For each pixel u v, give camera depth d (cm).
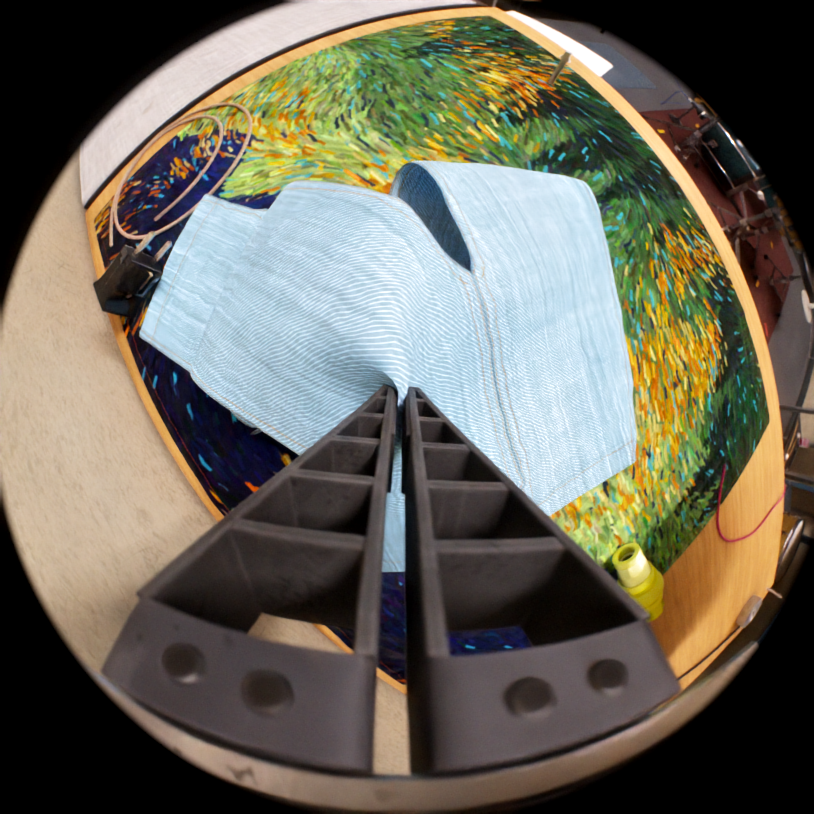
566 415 20.6
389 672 22.2
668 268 20.9
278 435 14.7
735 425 22.7
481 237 15.6
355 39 17.3
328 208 12.5
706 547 23.9
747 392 22.6
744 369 22.4
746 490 23.9
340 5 16.0
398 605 21.6
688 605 24.6
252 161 18.4
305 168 18.6
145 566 13.3
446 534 5.8
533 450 19.2
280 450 20.1
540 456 19.6
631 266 20.7
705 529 23.5
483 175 16.5
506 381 17.7
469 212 15.7
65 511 9.5
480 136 19.2
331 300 11.4
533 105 19.1
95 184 16.5
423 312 12.2
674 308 21.2
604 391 21.0
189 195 18.2
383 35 17.4
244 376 14.6
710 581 24.6
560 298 18.7
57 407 11.8
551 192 17.5
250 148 18.2
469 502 5.5
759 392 22.9
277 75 17.3
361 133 18.6
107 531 12.0
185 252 18.2
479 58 18.3
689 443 22.3
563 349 20.0
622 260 20.6
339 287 11.3
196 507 21.7
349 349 10.9
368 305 10.7
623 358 20.9
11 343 8.1
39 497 7.9
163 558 15.2
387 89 18.4
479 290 14.9
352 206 12.1
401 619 21.6
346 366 11.3
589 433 21.1
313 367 12.2
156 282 17.8
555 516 21.6
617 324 20.7
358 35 17.3
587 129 19.5
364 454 6.9
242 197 18.5
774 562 27.2
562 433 20.5
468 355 15.1
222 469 20.1
